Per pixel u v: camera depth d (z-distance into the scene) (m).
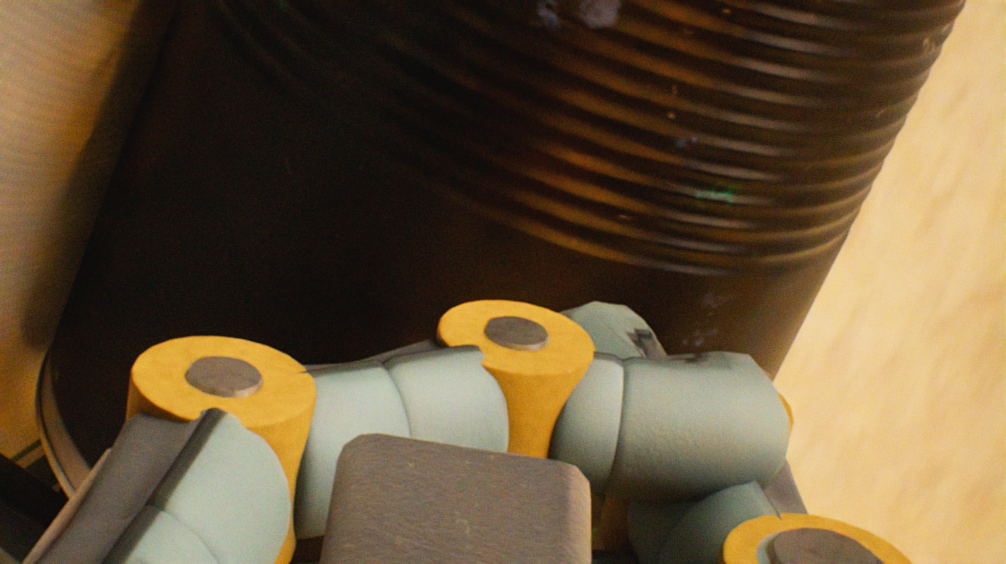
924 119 0.508
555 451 0.217
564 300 0.321
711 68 0.308
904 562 0.212
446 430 0.210
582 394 0.217
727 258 0.326
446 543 0.134
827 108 0.319
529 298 0.321
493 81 0.309
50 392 0.370
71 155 0.363
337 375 0.207
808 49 0.311
